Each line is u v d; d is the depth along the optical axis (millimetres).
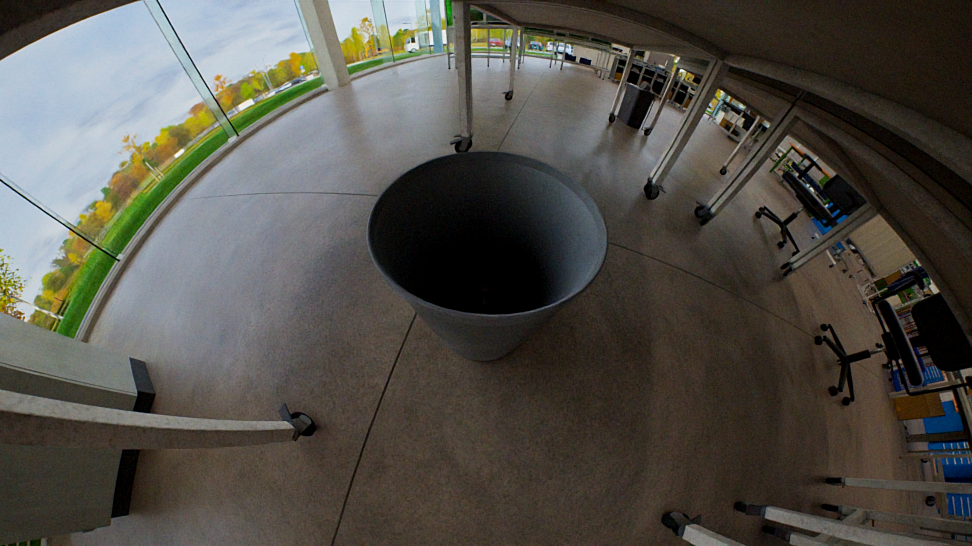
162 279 715
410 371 499
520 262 492
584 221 268
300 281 631
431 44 16073
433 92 1778
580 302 574
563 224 321
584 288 185
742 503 206
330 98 2513
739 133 2573
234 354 502
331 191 874
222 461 329
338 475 372
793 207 1305
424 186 318
